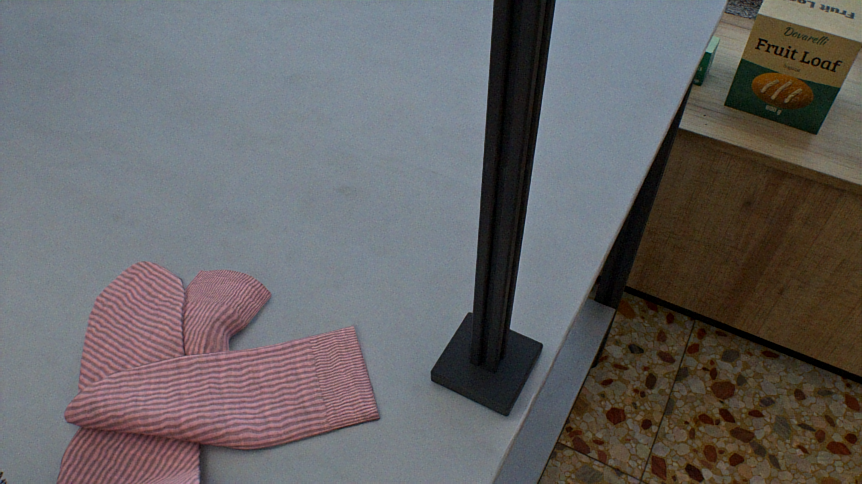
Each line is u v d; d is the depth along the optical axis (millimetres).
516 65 274
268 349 469
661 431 1350
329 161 616
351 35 770
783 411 1377
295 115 665
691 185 1240
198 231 556
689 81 708
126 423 414
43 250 541
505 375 447
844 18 1056
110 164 616
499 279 375
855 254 1159
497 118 297
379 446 425
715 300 1402
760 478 1277
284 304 503
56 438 427
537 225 559
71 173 608
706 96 1223
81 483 402
